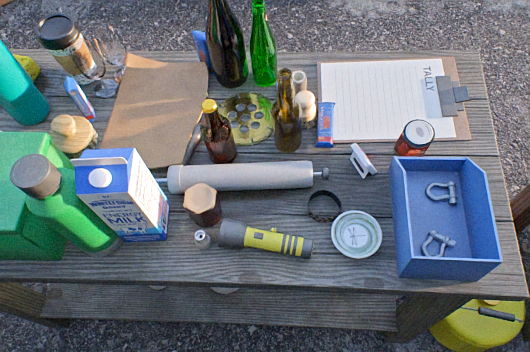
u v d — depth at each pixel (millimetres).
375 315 1423
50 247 868
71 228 773
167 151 987
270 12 2353
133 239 904
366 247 874
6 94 956
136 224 835
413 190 930
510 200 1806
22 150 830
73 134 994
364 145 990
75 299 1503
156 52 1149
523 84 2053
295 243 856
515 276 845
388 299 1443
